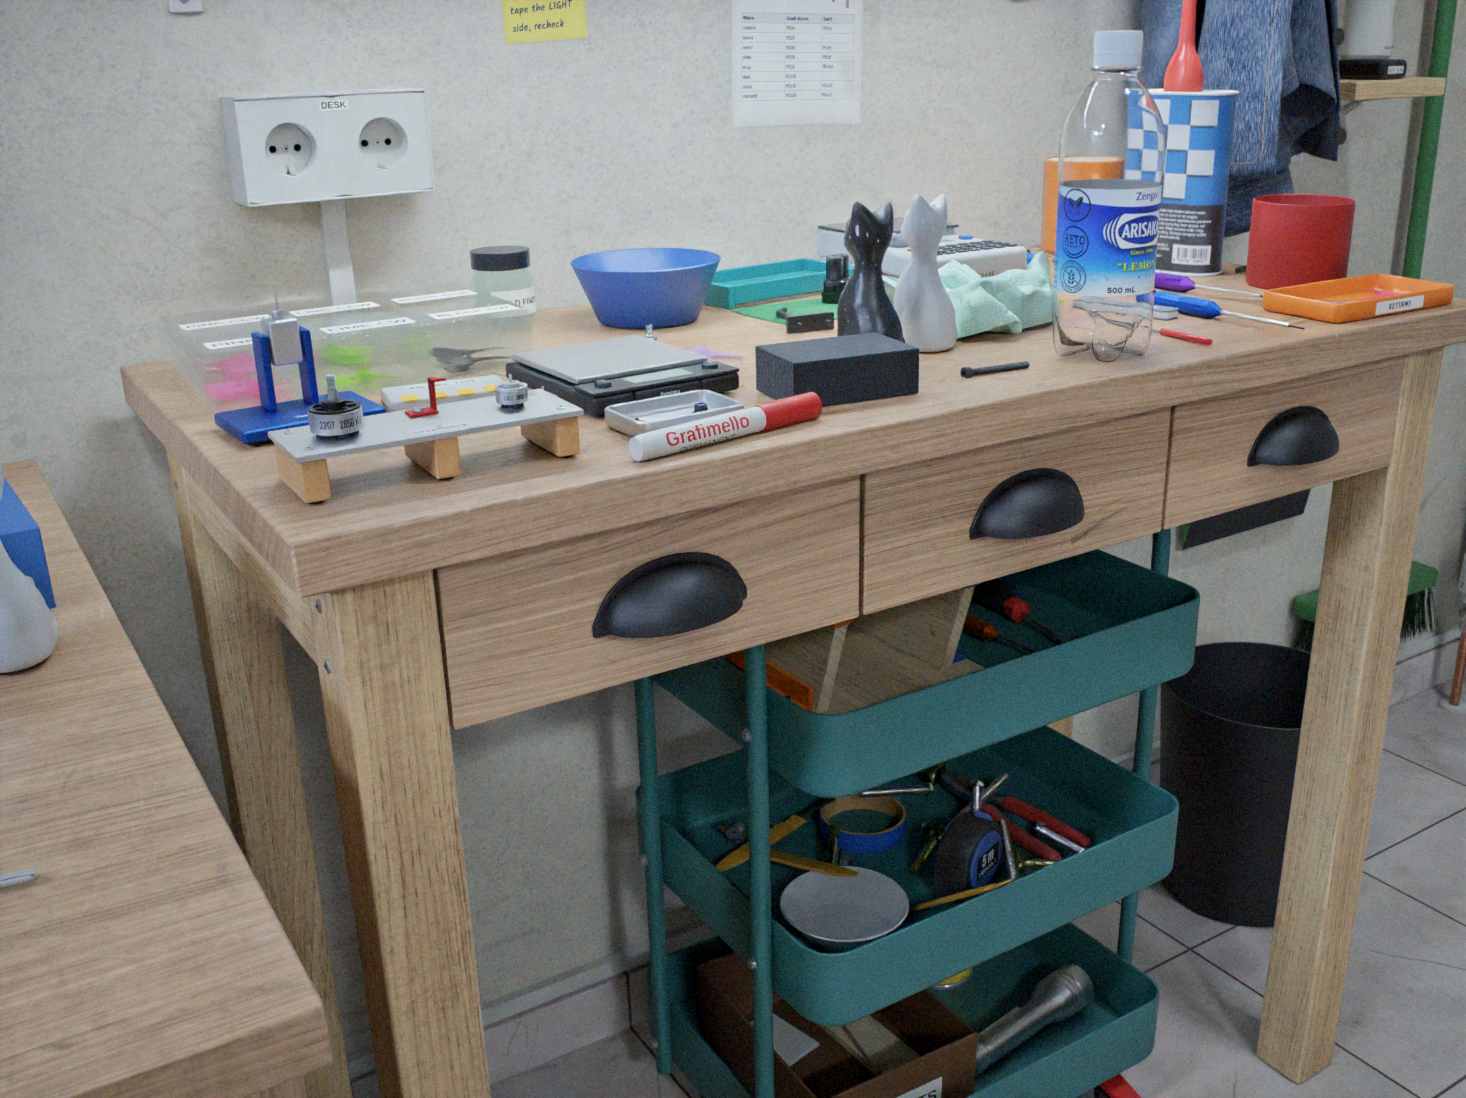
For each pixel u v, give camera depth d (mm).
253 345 859
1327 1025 1412
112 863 517
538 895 1426
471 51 1144
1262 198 1260
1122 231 944
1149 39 1454
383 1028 824
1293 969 1391
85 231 1029
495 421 760
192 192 1061
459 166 1166
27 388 1038
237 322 964
